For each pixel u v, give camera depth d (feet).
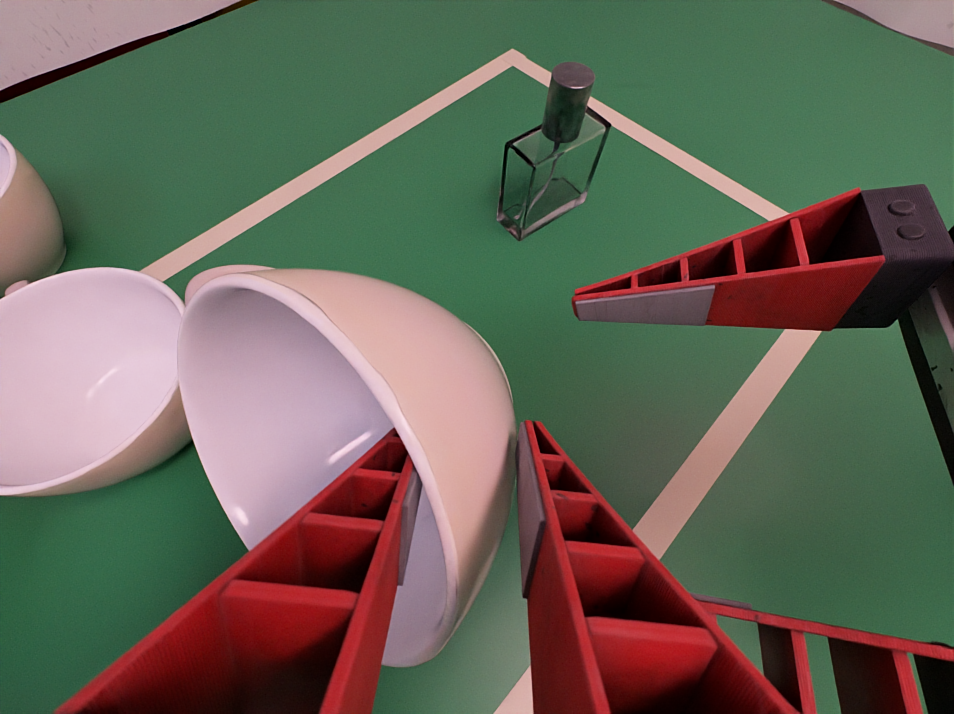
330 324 0.257
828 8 1.569
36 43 1.181
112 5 1.235
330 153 1.130
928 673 0.257
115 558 0.693
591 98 1.276
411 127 1.187
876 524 0.763
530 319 0.925
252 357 0.460
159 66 1.265
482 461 0.288
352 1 1.465
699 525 0.750
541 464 0.271
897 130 1.266
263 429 0.499
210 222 1.010
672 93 1.304
